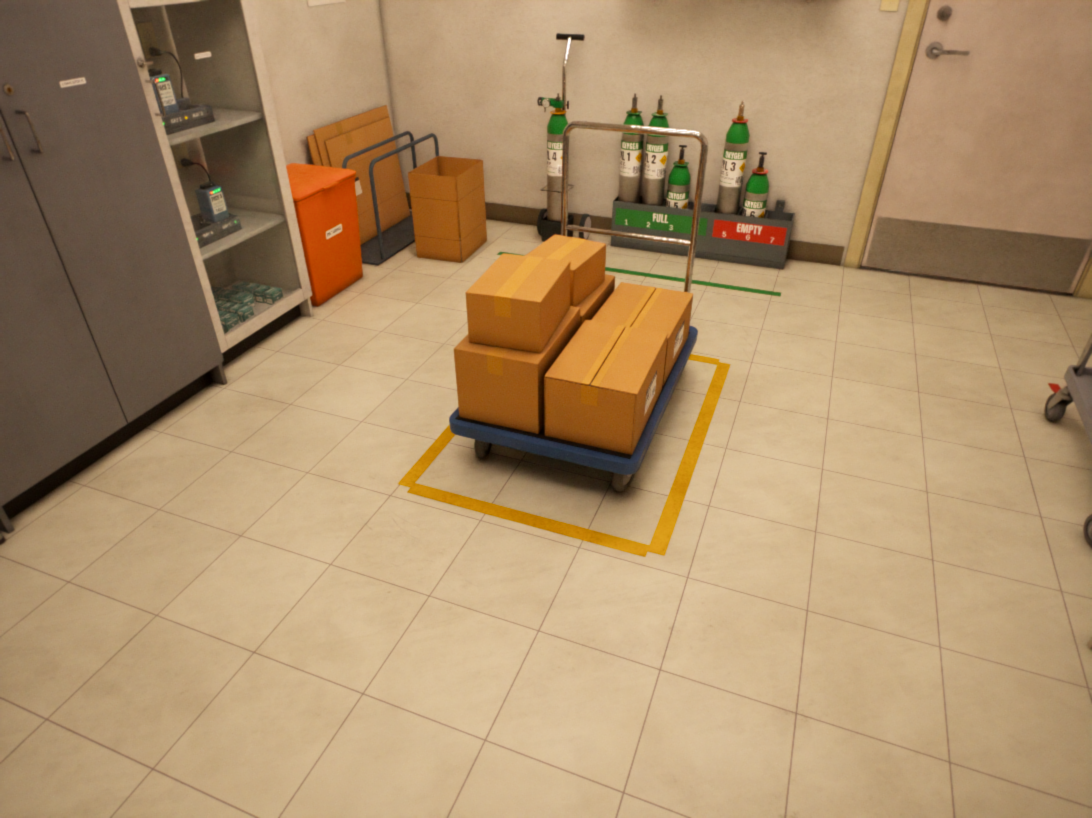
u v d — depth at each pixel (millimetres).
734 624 1751
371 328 3072
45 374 2010
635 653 1682
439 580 1874
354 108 3783
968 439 2387
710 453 2327
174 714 1554
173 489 2184
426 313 3192
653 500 2135
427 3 3708
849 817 1369
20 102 1804
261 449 2353
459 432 2140
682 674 1634
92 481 2218
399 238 3946
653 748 1486
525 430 2086
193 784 1426
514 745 1492
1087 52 2850
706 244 3669
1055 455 2312
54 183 1925
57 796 1407
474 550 1964
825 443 2371
